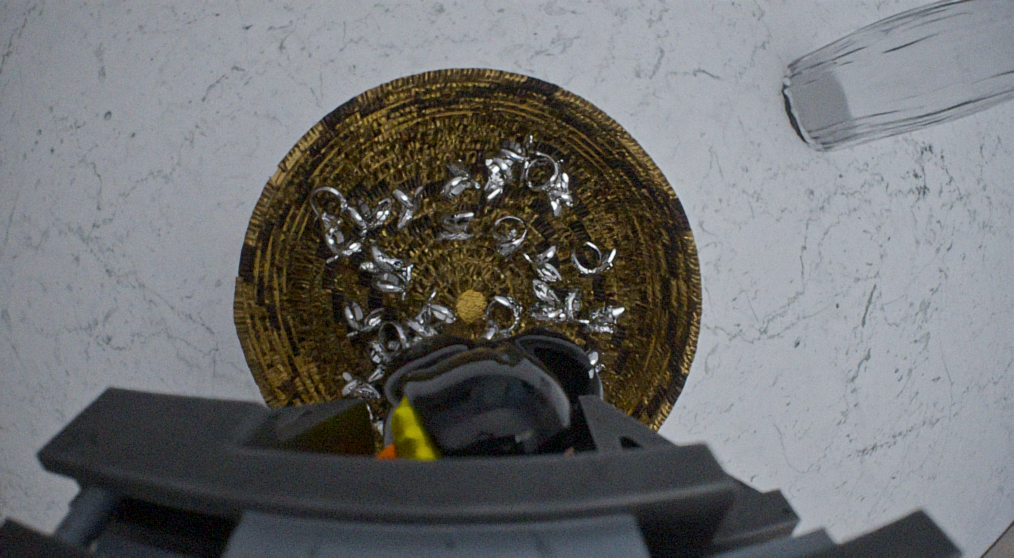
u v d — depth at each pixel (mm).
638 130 253
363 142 215
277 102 223
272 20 215
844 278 287
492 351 89
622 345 262
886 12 266
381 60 228
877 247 289
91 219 211
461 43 233
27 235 201
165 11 200
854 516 330
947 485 357
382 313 235
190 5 203
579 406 94
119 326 224
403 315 242
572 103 194
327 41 222
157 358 231
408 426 73
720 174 263
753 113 261
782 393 292
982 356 336
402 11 226
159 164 216
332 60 224
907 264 297
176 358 233
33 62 181
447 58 233
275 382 200
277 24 216
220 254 230
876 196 283
